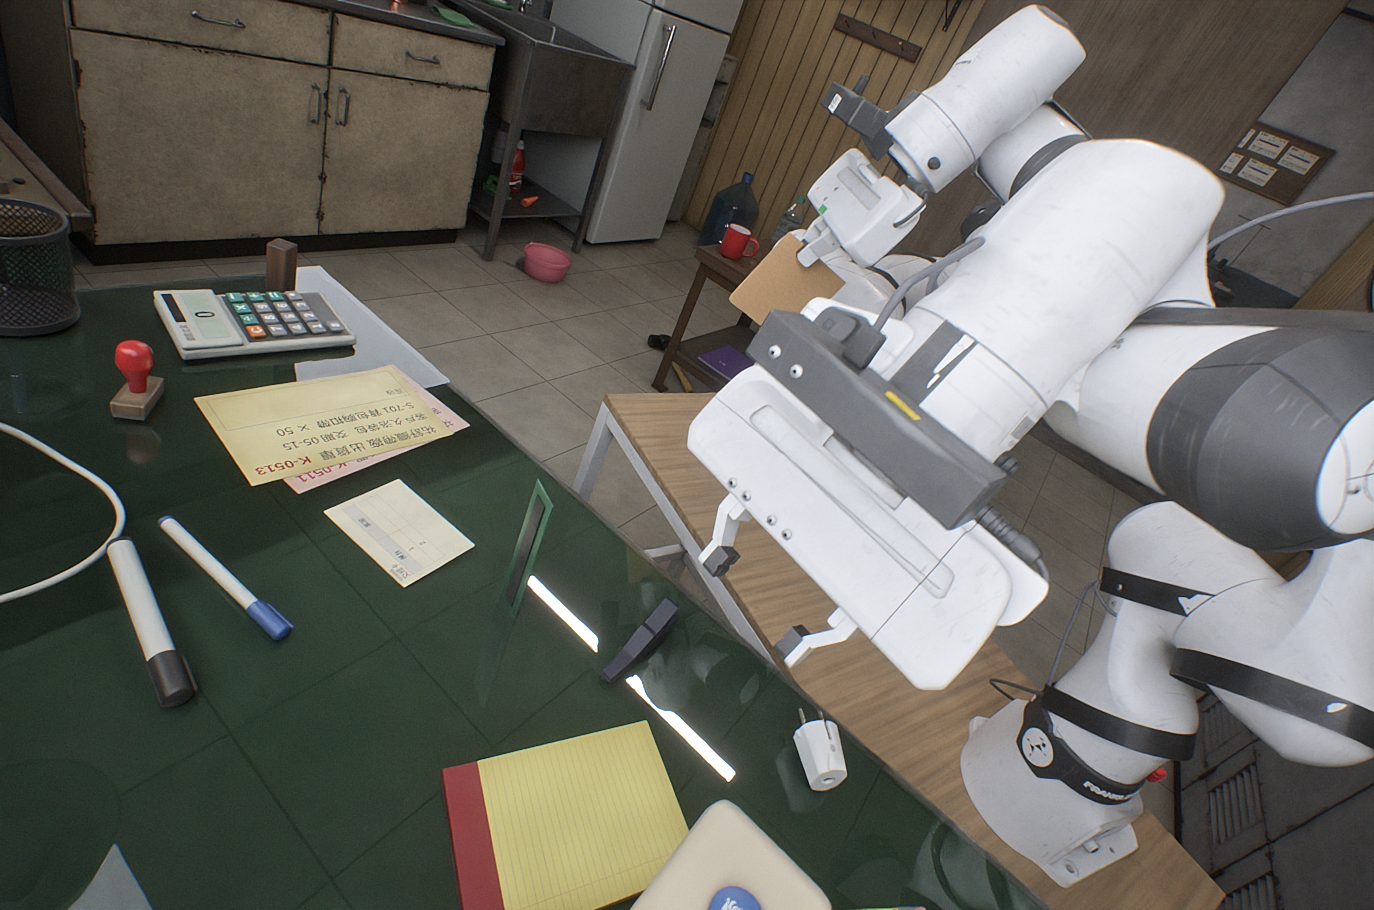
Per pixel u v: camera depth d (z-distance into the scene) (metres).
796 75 3.585
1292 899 1.138
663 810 0.462
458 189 2.597
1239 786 1.449
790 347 0.304
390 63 2.116
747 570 0.928
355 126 2.146
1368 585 0.520
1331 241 5.356
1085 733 0.665
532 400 2.085
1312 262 5.451
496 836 0.412
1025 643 1.990
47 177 0.785
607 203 3.131
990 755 0.758
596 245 3.343
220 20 1.720
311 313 0.754
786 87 3.632
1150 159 0.305
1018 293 0.318
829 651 0.860
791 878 0.231
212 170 1.905
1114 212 0.305
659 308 2.999
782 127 3.703
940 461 0.263
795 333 0.302
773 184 3.820
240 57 1.800
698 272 2.183
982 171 0.715
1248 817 1.374
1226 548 0.608
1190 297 0.349
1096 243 0.306
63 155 1.747
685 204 4.074
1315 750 0.513
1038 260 0.313
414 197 2.466
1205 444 0.277
